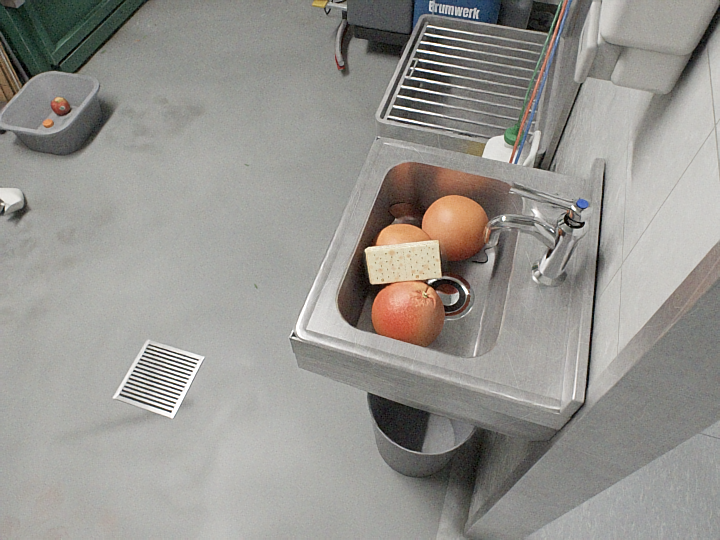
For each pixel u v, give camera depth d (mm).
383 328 763
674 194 490
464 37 1904
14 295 1773
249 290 1769
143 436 1501
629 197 637
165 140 2184
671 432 558
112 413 1540
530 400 643
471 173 861
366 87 2353
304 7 2727
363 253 825
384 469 1441
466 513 1375
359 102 2297
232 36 2593
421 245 765
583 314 655
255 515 1381
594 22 563
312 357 727
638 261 545
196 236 1900
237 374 1603
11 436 1505
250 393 1568
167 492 1415
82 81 2204
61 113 2261
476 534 1270
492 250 921
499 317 732
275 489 1416
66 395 1572
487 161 869
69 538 1354
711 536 1331
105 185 2048
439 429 1496
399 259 772
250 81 2392
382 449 1352
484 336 806
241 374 1602
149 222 1940
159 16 2707
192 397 1564
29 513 1389
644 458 631
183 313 1724
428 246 764
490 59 1938
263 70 2435
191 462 1459
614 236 660
